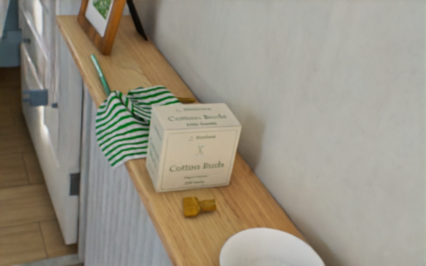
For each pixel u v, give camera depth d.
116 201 0.944
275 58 0.615
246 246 0.543
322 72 0.539
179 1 0.854
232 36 0.704
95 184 1.078
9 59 2.209
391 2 0.447
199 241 0.560
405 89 0.442
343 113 0.515
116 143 0.690
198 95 0.821
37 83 1.777
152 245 0.788
